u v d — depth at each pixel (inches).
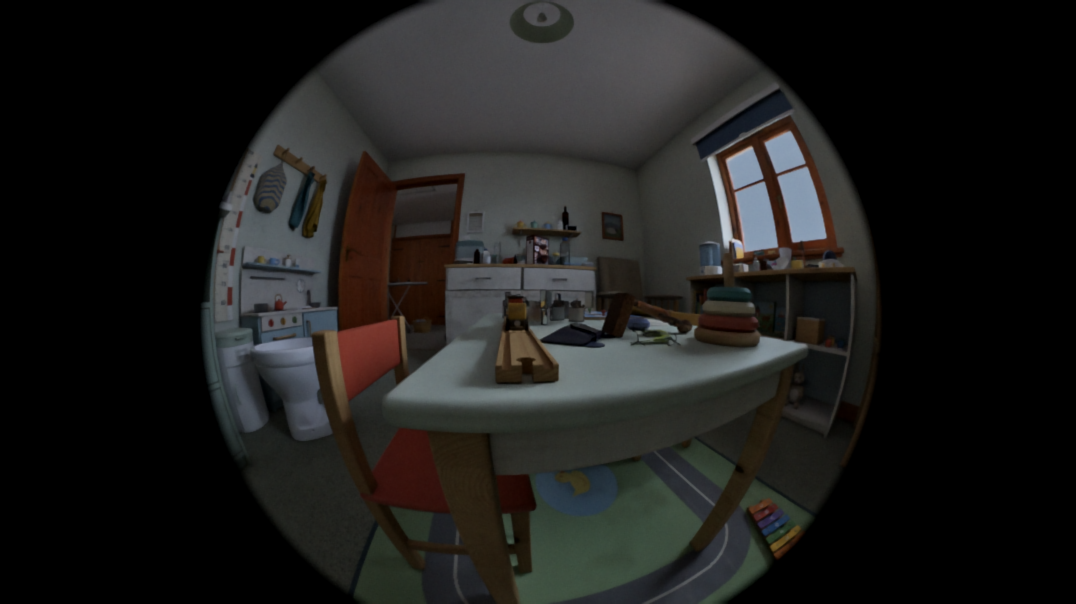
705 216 60.35
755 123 25.88
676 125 56.77
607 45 27.31
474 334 13.26
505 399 4.58
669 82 35.99
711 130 42.61
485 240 91.55
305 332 34.35
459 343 10.37
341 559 5.33
